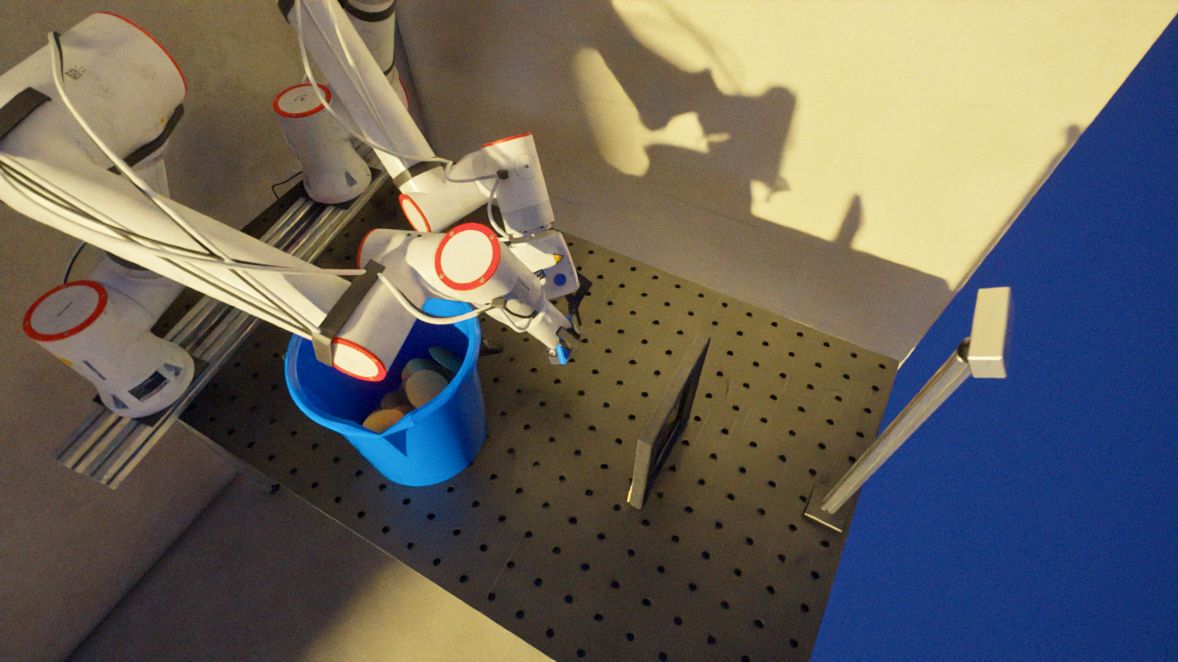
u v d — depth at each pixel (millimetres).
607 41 1374
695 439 1024
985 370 529
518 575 902
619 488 977
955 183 1217
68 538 1381
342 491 988
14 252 1073
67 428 1280
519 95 1631
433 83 1765
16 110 578
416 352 1050
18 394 1169
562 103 1577
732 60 1260
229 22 1251
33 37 981
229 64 1285
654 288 1221
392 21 1064
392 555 925
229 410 1084
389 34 1084
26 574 1326
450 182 932
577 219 1897
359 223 1359
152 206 604
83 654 1514
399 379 1087
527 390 1090
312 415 770
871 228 1392
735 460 999
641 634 851
